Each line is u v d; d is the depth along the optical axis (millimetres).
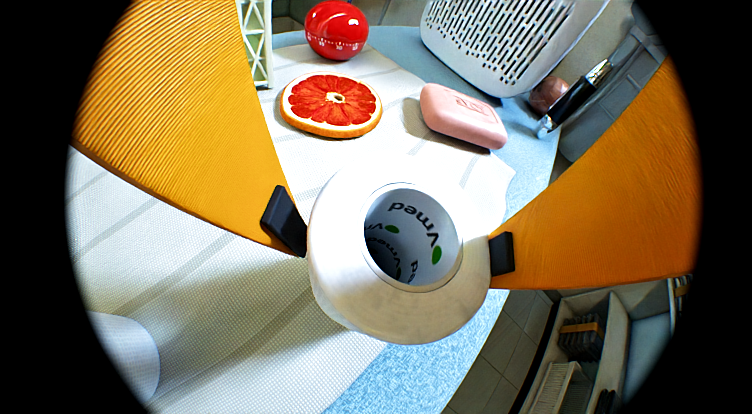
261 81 148
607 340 640
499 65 244
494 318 122
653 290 625
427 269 55
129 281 66
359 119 160
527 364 933
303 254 63
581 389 700
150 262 76
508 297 1123
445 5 253
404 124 187
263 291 90
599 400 467
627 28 385
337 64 208
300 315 91
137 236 79
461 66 282
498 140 186
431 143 185
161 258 79
